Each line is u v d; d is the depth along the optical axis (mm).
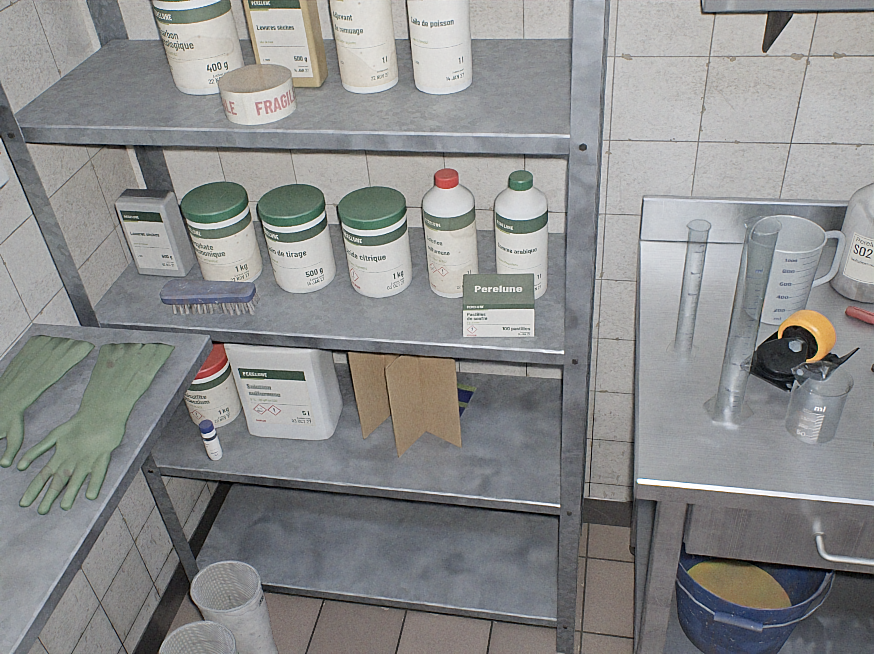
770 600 1690
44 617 1036
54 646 1613
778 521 1189
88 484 1153
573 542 1675
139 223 1569
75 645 1680
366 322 1482
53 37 1502
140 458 1230
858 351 1334
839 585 1761
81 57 1583
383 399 1799
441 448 1757
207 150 1710
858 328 1377
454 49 1242
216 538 2097
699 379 1310
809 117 1444
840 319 1397
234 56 1339
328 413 1772
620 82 1467
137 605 1900
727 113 1466
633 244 1661
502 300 1388
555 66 1335
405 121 1218
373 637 1989
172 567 2048
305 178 1708
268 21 1279
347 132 1208
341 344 1465
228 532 2108
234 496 2198
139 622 1914
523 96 1256
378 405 1791
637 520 1924
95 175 1647
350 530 2086
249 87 1301
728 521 1208
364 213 1448
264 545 2069
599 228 1653
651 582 1359
